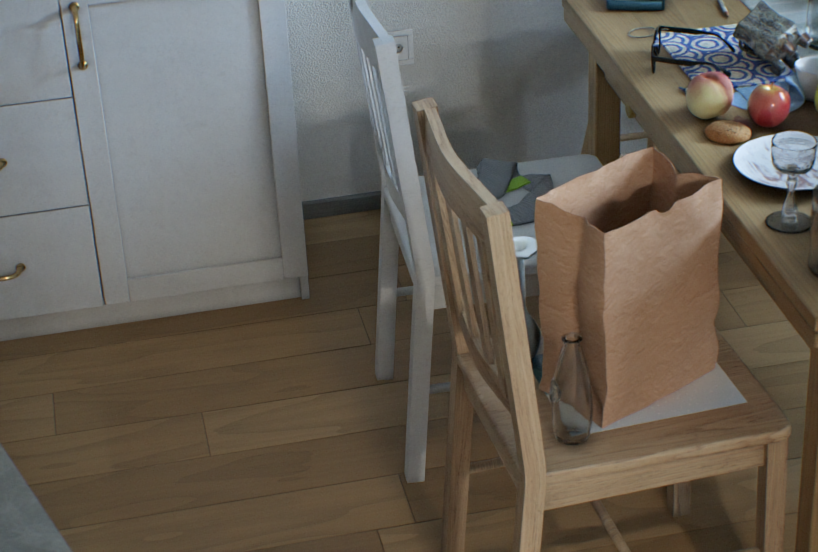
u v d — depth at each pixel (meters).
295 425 3.721
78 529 3.454
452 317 3.045
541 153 4.546
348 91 4.349
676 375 2.935
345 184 4.470
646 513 3.422
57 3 3.667
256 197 3.986
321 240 4.388
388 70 3.095
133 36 3.744
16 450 3.686
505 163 3.651
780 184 2.915
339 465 3.595
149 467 3.617
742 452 2.877
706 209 2.828
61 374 3.924
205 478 3.577
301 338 4.008
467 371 3.040
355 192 4.486
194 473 3.593
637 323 2.832
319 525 3.433
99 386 3.877
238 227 4.012
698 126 3.130
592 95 3.721
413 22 4.298
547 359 2.941
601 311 2.763
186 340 4.022
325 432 3.695
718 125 3.091
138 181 3.906
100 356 3.980
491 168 3.645
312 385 3.845
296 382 3.858
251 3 3.764
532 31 4.376
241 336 4.026
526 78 4.435
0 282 3.943
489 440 3.646
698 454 2.834
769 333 3.945
